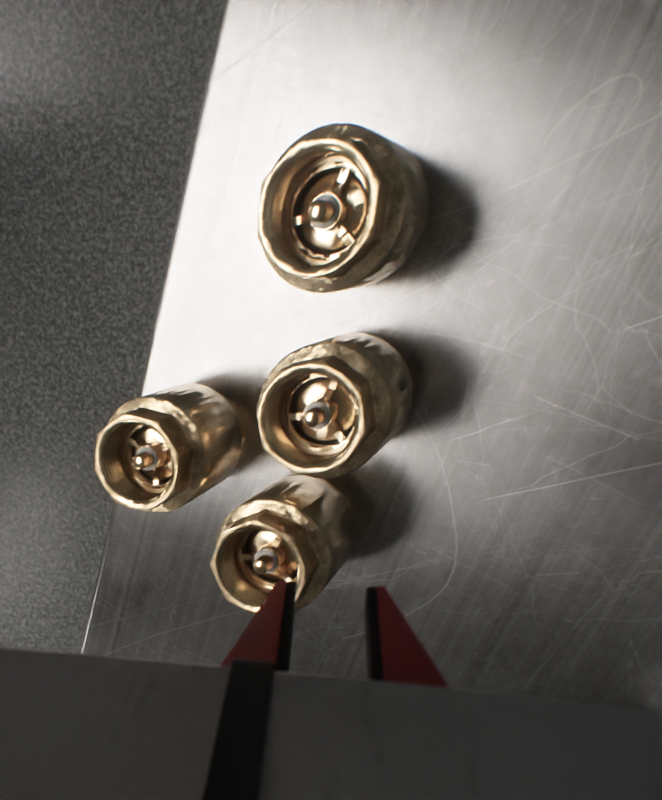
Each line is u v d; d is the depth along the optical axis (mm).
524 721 93
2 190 1379
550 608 316
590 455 292
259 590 311
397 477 325
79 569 1578
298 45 293
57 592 1626
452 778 86
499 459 306
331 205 248
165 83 1198
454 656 340
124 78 1224
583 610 311
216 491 366
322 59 291
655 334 273
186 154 1216
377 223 240
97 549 1541
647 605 300
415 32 276
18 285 1426
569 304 280
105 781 87
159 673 104
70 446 1489
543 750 89
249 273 326
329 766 88
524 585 317
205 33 1152
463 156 281
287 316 325
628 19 252
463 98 276
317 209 244
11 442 1551
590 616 310
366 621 166
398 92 284
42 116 1303
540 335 287
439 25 273
